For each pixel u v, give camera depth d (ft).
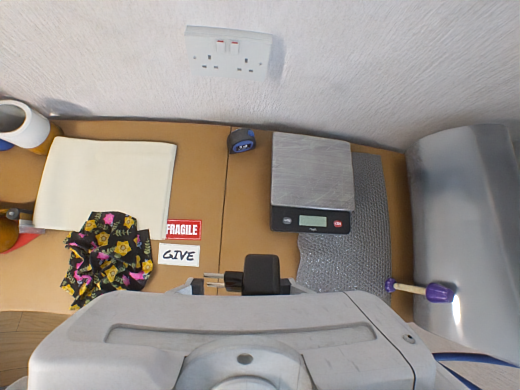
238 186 1.634
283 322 0.335
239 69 1.119
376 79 1.147
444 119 1.402
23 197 1.421
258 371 0.227
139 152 1.568
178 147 1.641
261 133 1.740
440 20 0.787
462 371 1.834
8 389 0.221
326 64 1.100
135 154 1.564
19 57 1.090
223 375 0.226
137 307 0.355
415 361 0.225
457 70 0.996
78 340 0.227
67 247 1.342
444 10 0.758
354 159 1.797
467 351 1.801
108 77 1.236
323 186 1.537
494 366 1.652
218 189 1.613
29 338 3.163
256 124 1.839
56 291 1.327
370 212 1.718
